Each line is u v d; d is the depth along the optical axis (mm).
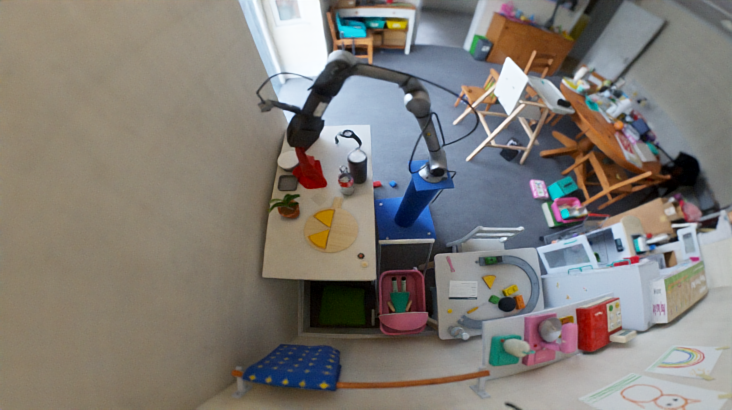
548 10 1613
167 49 262
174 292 345
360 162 701
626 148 953
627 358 290
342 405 398
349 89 2201
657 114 1398
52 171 127
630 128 972
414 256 1492
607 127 1050
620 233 916
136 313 244
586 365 360
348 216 794
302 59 2104
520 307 888
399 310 1101
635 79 1566
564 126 2026
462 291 965
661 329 324
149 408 184
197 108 403
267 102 504
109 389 138
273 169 904
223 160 539
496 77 1535
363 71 447
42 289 104
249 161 690
